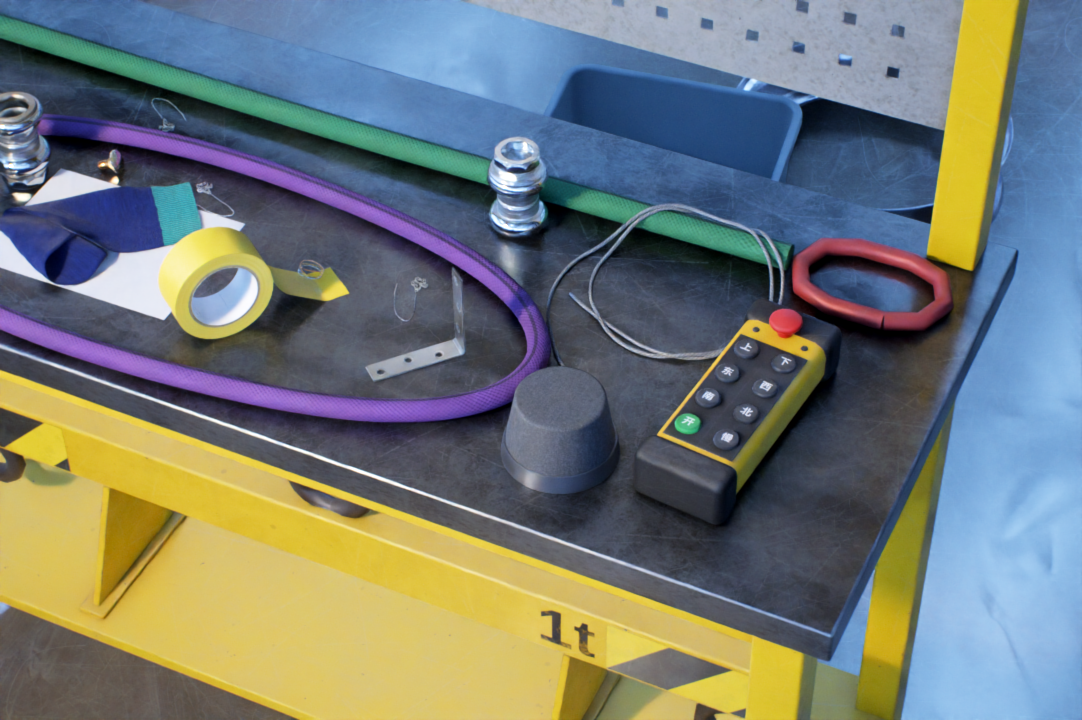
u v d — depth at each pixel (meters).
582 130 1.888
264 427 1.634
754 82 2.992
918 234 1.786
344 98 1.923
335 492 1.688
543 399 1.574
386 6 3.281
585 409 1.567
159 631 2.211
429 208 1.814
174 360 1.686
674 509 1.571
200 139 1.883
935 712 2.336
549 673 2.169
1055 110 3.085
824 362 1.641
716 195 1.824
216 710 2.345
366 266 1.763
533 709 2.137
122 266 1.765
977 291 1.736
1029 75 3.144
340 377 1.671
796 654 1.556
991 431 2.634
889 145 3.031
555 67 3.167
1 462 2.278
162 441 2.122
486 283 1.733
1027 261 2.855
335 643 2.198
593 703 2.134
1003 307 2.792
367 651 2.190
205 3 3.290
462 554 2.015
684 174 1.844
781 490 1.584
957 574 2.473
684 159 1.858
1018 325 2.768
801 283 1.722
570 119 2.745
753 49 1.719
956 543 2.507
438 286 1.745
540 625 2.005
